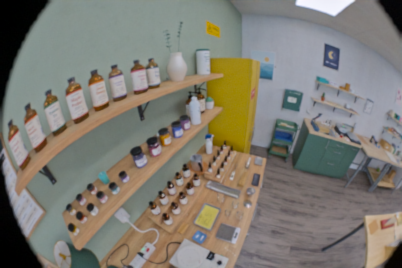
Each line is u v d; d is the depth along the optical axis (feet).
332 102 5.629
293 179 6.643
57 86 0.668
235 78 3.513
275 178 6.864
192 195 2.777
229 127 4.440
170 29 2.033
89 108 1.206
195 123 2.814
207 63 2.985
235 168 3.757
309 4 2.335
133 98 1.297
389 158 2.715
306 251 3.102
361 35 1.997
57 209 0.680
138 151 1.609
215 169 3.417
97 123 0.884
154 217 2.068
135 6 1.136
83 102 0.808
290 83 6.551
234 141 4.638
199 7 2.463
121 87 1.233
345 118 5.588
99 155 1.471
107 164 1.620
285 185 6.358
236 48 5.852
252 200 2.815
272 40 5.705
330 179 6.110
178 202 2.605
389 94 2.511
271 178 6.893
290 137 7.706
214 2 2.927
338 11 1.638
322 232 3.573
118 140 1.772
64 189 0.878
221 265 1.504
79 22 0.532
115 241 1.664
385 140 3.656
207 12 2.846
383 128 3.733
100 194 1.103
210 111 3.516
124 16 1.094
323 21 3.227
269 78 6.961
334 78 4.983
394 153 2.807
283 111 7.595
